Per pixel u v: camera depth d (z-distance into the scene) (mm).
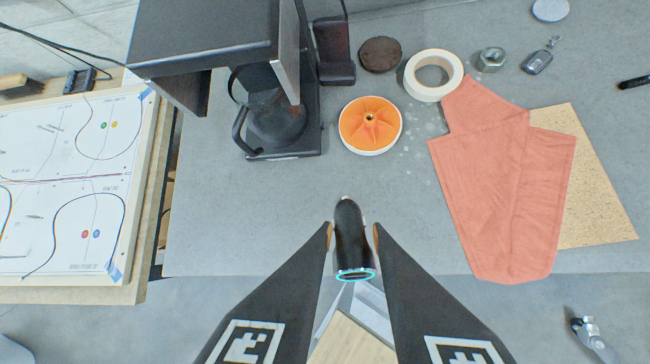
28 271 590
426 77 515
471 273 407
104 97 700
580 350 1036
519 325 1095
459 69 480
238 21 240
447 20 542
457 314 69
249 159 509
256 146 509
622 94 438
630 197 396
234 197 520
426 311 70
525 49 493
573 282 1101
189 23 252
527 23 507
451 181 449
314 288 91
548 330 1073
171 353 1330
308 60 456
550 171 421
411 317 68
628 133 420
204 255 498
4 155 710
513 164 427
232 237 498
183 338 1340
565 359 1037
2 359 1358
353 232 144
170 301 1408
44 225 618
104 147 651
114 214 589
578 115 442
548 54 470
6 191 671
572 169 417
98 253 569
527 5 517
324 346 492
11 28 494
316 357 489
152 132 649
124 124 660
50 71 781
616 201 394
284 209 494
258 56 243
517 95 471
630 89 438
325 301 1263
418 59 502
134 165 617
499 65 471
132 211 583
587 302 1074
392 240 123
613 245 383
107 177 622
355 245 137
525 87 473
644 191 394
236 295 1351
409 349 61
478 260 407
